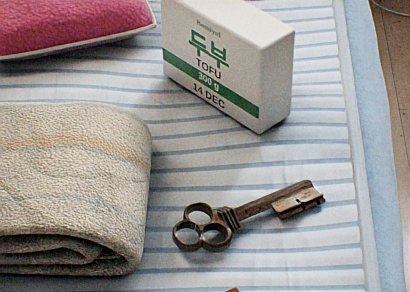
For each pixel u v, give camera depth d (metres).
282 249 0.862
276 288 0.832
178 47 0.982
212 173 0.926
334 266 0.848
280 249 0.862
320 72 1.032
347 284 0.834
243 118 0.961
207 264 0.850
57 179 0.840
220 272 0.844
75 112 0.897
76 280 0.837
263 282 0.835
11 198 0.831
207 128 0.970
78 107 0.903
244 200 0.901
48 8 1.033
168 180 0.920
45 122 0.891
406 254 1.590
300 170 0.927
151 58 1.050
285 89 0.950
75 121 0.887
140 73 1.033
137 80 1.024
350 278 0.837
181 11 0.951
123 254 0.820
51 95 1.005
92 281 0.837
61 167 0.849
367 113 1.009
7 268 0.834
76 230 0.806
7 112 0.908
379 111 1.037
